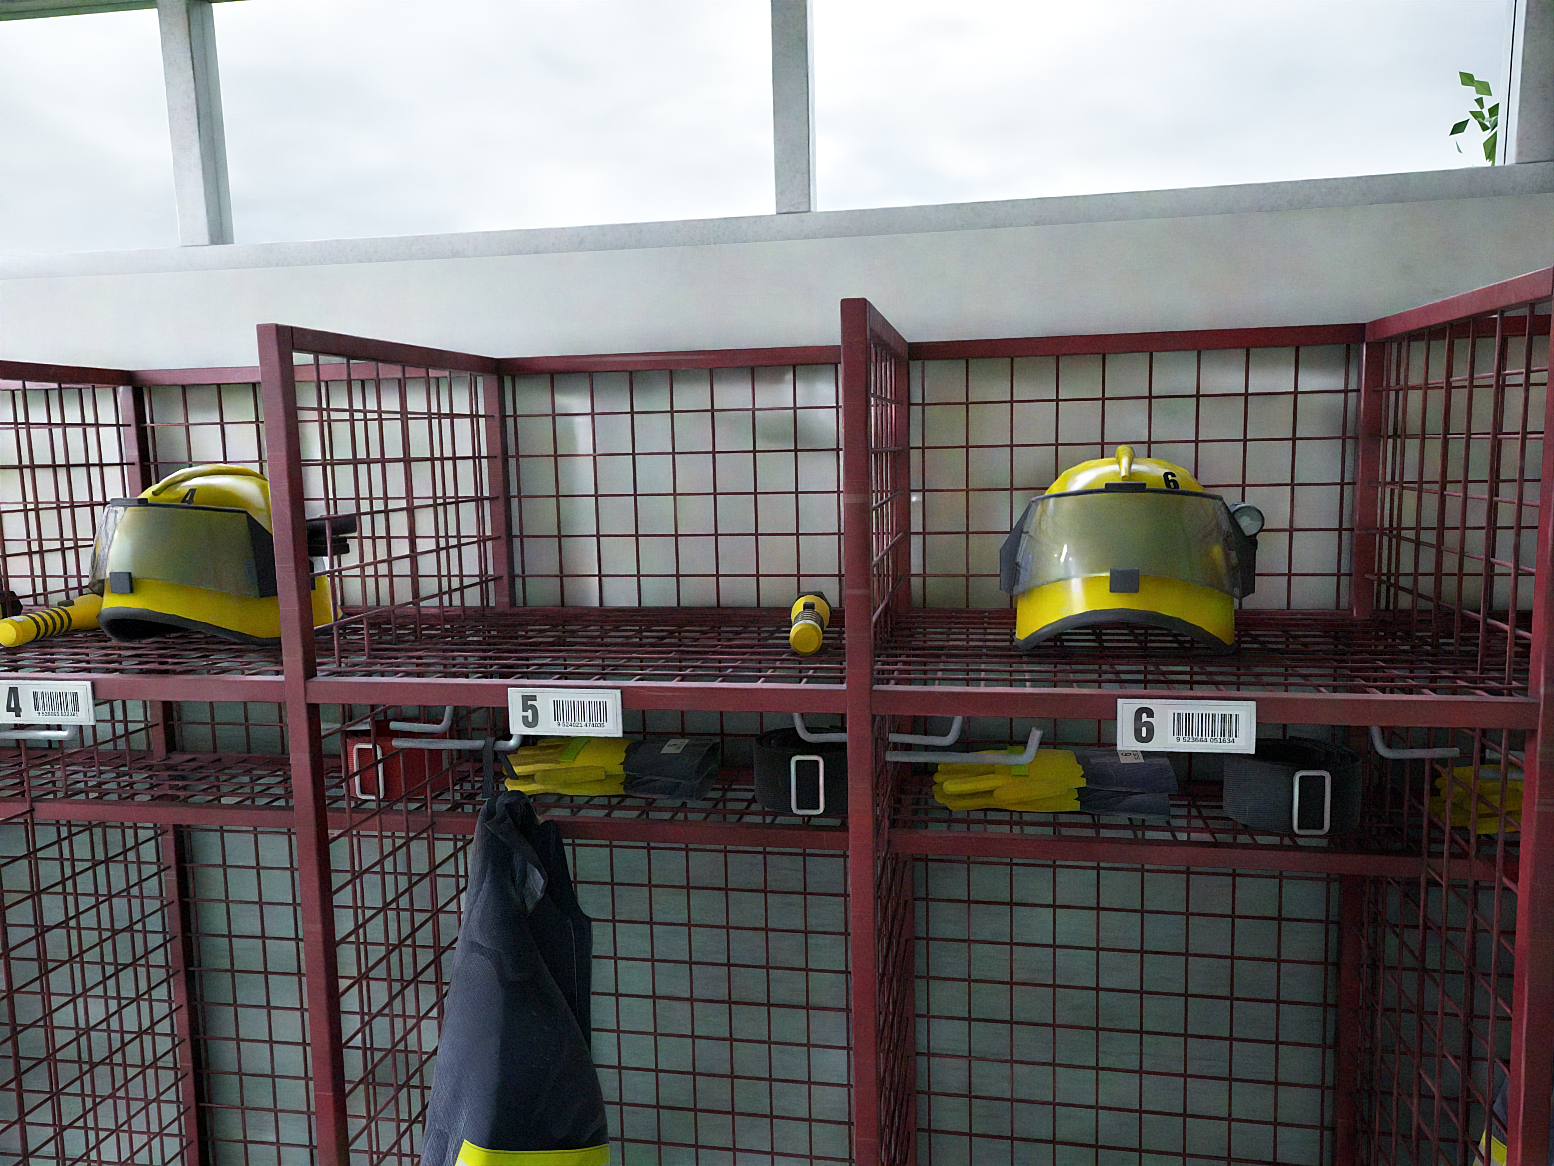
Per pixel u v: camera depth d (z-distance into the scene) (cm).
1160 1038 167.2
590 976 141.3
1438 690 154.4
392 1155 189.8
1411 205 147.8
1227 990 164.5
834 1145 178.6
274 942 192.4
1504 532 150.6
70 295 184.3
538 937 139.3
